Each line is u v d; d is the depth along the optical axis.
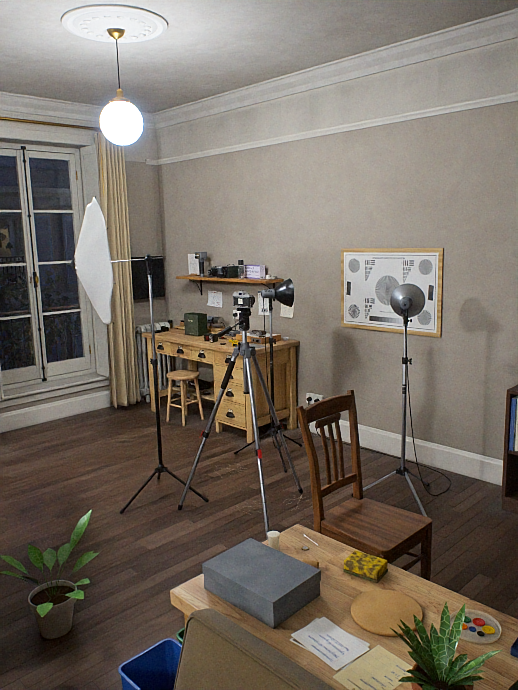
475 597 2.723
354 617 1.400
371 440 4.628
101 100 5.288
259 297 5.325
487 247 3.767
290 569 1.501
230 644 1.227
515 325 3.709
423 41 3.788
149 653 1.909
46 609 2.327
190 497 3.859
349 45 3.929
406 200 4.133
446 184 3.905
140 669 1.888
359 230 4.451
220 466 4.370
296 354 5.098
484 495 3.772
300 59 4.215
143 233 6.102
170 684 1.972
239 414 4.889
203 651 1.264
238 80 4.739
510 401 3.441
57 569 3.050
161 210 6.200
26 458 4.633
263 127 5.002
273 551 1.590
